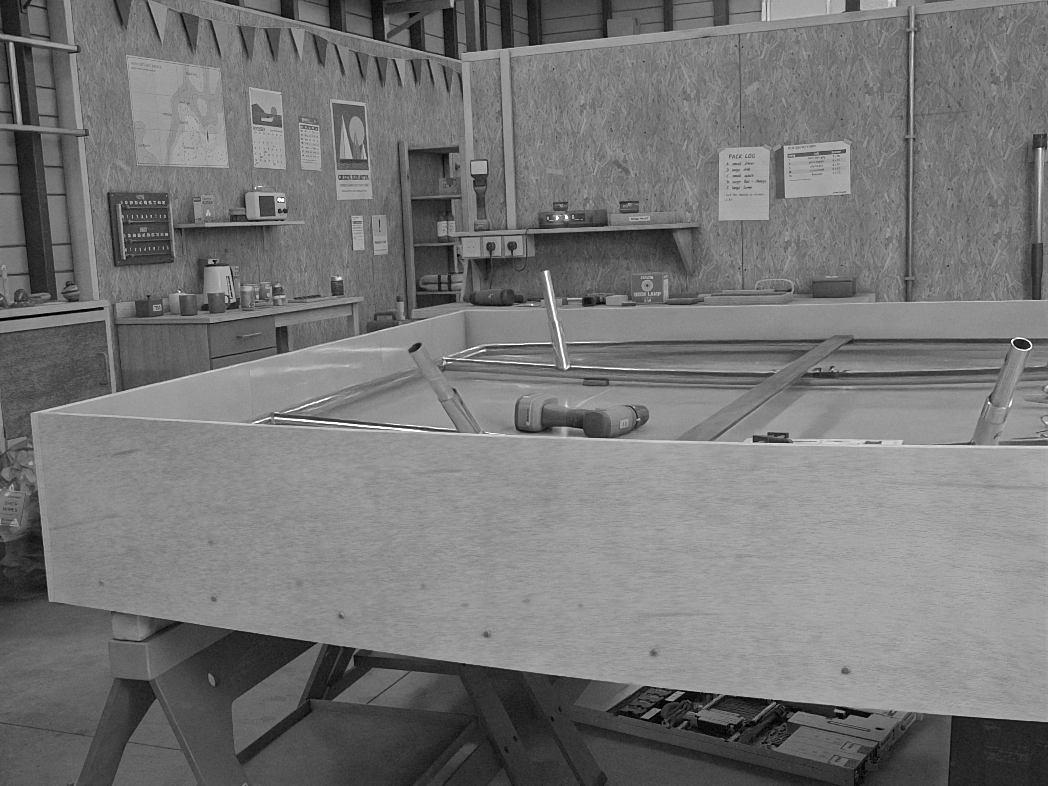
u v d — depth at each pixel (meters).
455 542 1.439
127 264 5.649
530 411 2.317
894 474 1.237
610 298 4.817
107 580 1.722
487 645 1.441
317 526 1.528
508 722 2.544
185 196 6.042
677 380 2.888
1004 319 3.000
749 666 1.317
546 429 2.367
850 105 4.851
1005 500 1.210
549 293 2.972
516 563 1.408
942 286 4.818
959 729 1.752
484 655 1.445
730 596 1.312
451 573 1.448
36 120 5.156
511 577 1.413
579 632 1.387
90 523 1.722
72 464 1.722
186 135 6.038
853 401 2.597
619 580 1.358
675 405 2.636
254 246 6.571
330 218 7.261
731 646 1.320
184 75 6.020
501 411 2.588
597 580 1.369
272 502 1.556
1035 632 1.222
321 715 2.580
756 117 5.000
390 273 7.936
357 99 7.523
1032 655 1.226
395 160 7.972
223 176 6.316
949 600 1.239
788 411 2.506
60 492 1.742
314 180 7.097
